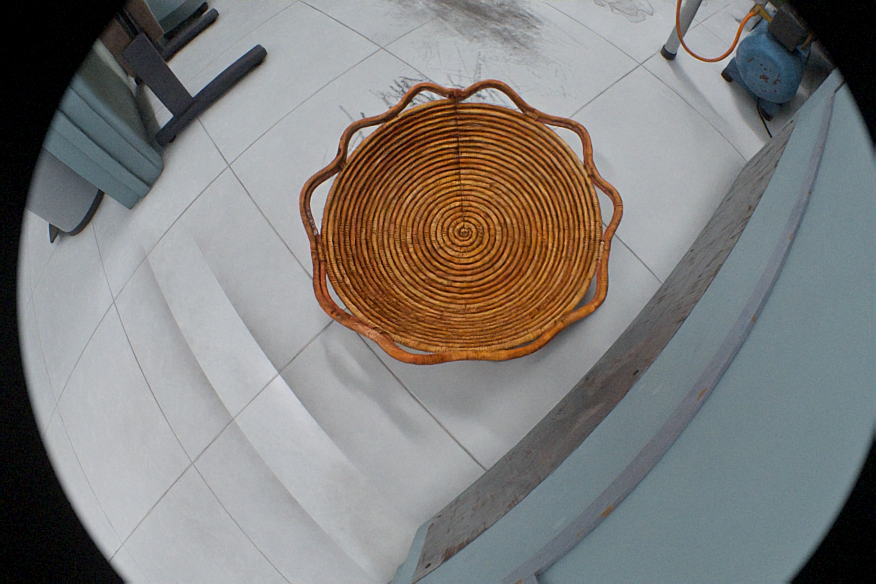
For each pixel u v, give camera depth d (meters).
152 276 0.624
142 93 0.764
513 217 0.627
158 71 0.531
